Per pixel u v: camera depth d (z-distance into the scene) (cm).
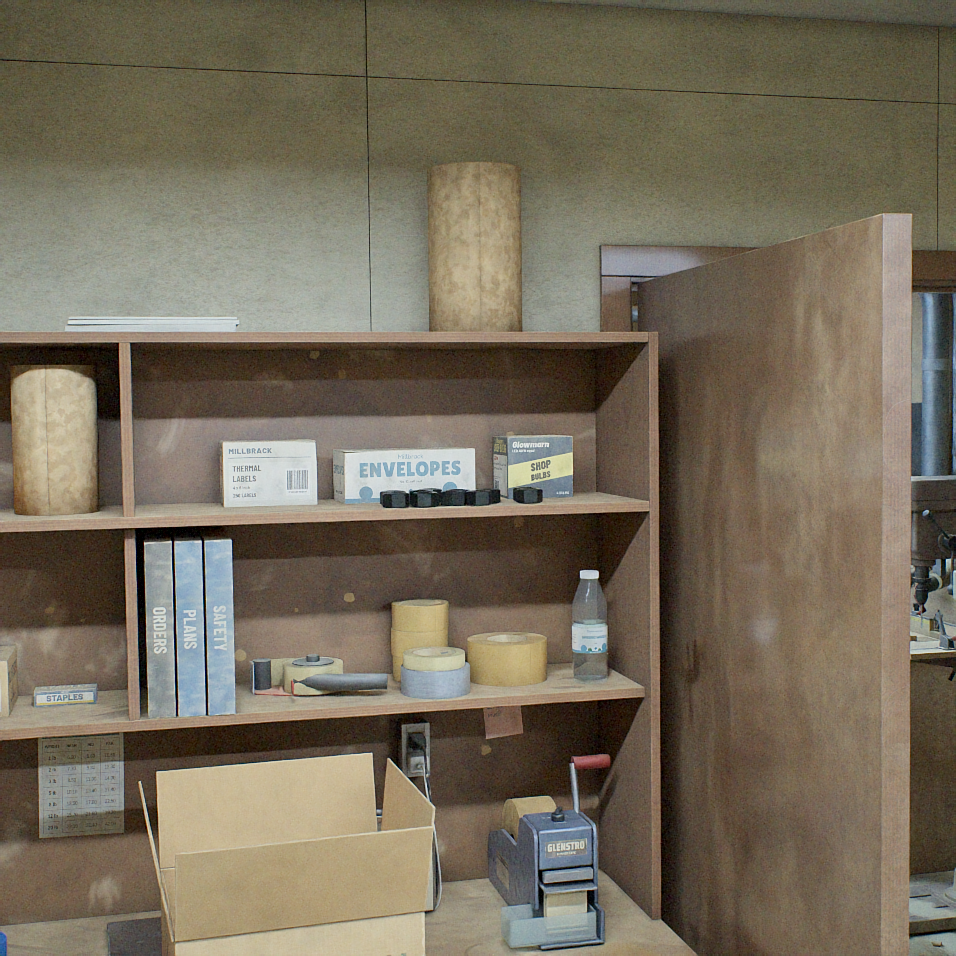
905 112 284.9
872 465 179.1
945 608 537.2
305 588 256.6
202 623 226.3
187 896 183.8
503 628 266.4
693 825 247.6
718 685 234.0
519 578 266.6
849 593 186.3
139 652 248.2
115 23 246.0
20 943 238.2
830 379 190.3
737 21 274.9
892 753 178.9
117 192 247.6
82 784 248.4
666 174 272.8
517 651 247.5
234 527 252.8
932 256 286.6
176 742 252.2
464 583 264.0
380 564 259.8
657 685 243.2
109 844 250.2
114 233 247.8
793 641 204.2
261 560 254.3
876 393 177.6
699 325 238.8
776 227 279.1
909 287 176.1
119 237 248.0
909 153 285.6
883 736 178.6
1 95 242.0
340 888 190.6
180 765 252.6
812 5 269.5
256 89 252.6
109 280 248.0
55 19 243.5
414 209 260.9
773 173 278.4
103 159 246.7
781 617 208.2
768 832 214.8
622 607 256.2
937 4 269.9
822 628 194.6
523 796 269.1
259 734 255.8
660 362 259.1
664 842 263.3
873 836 181.2
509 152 264.8
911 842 517.7
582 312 270.0
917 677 514.9
